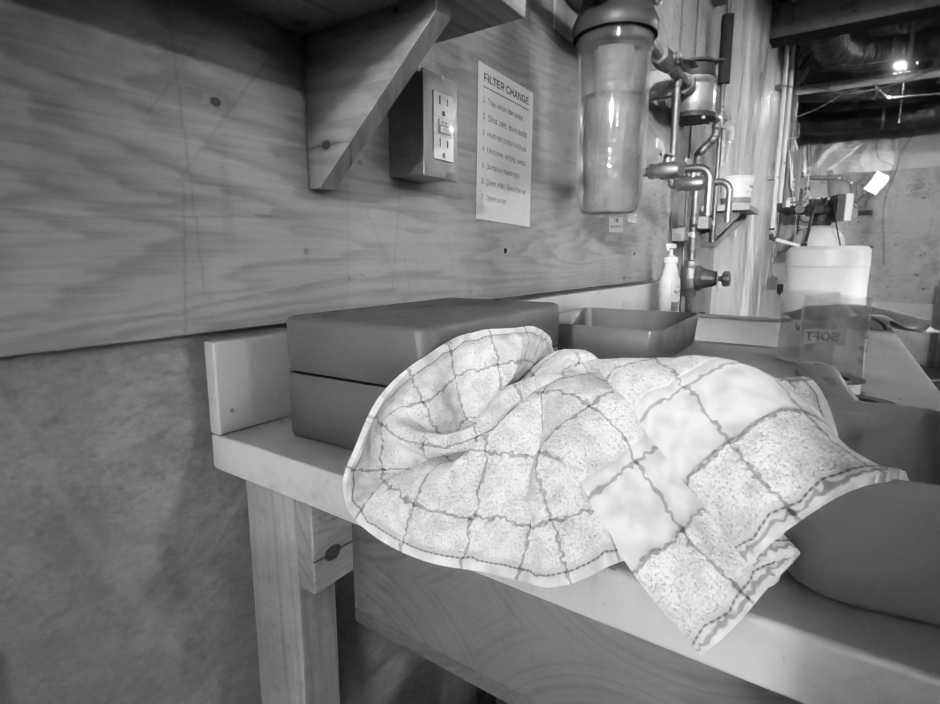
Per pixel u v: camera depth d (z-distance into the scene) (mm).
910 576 198
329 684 458
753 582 211
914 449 283
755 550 196
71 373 358
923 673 180
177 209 391
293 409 411
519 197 798
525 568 253
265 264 455
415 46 401
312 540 403
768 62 3064
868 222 5036
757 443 208
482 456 277
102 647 391
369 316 399
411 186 598
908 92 4124
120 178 358
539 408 281
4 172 309
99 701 396
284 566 428
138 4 358
